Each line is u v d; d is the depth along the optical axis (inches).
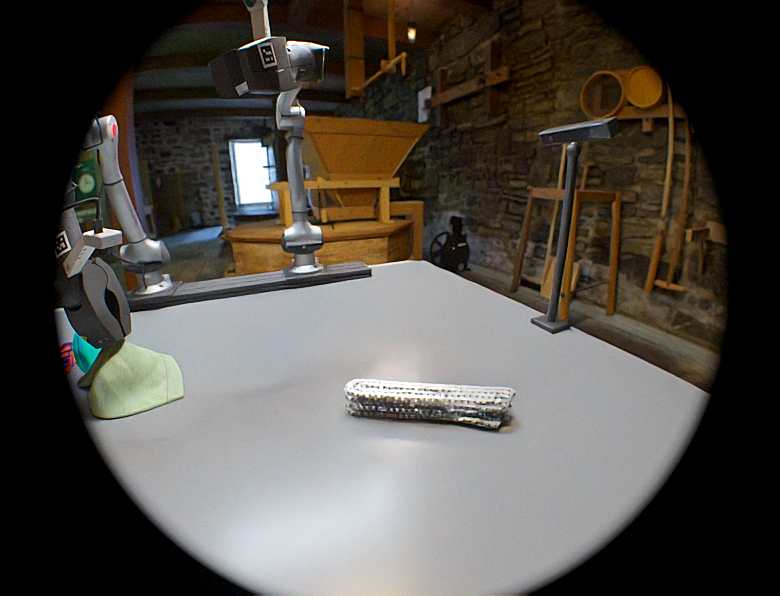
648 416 13.86
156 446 12.63
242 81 17.65
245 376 18.49
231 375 18.55
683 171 66.29
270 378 18.35
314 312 28.07
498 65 117.60
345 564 8.49
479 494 10.89
